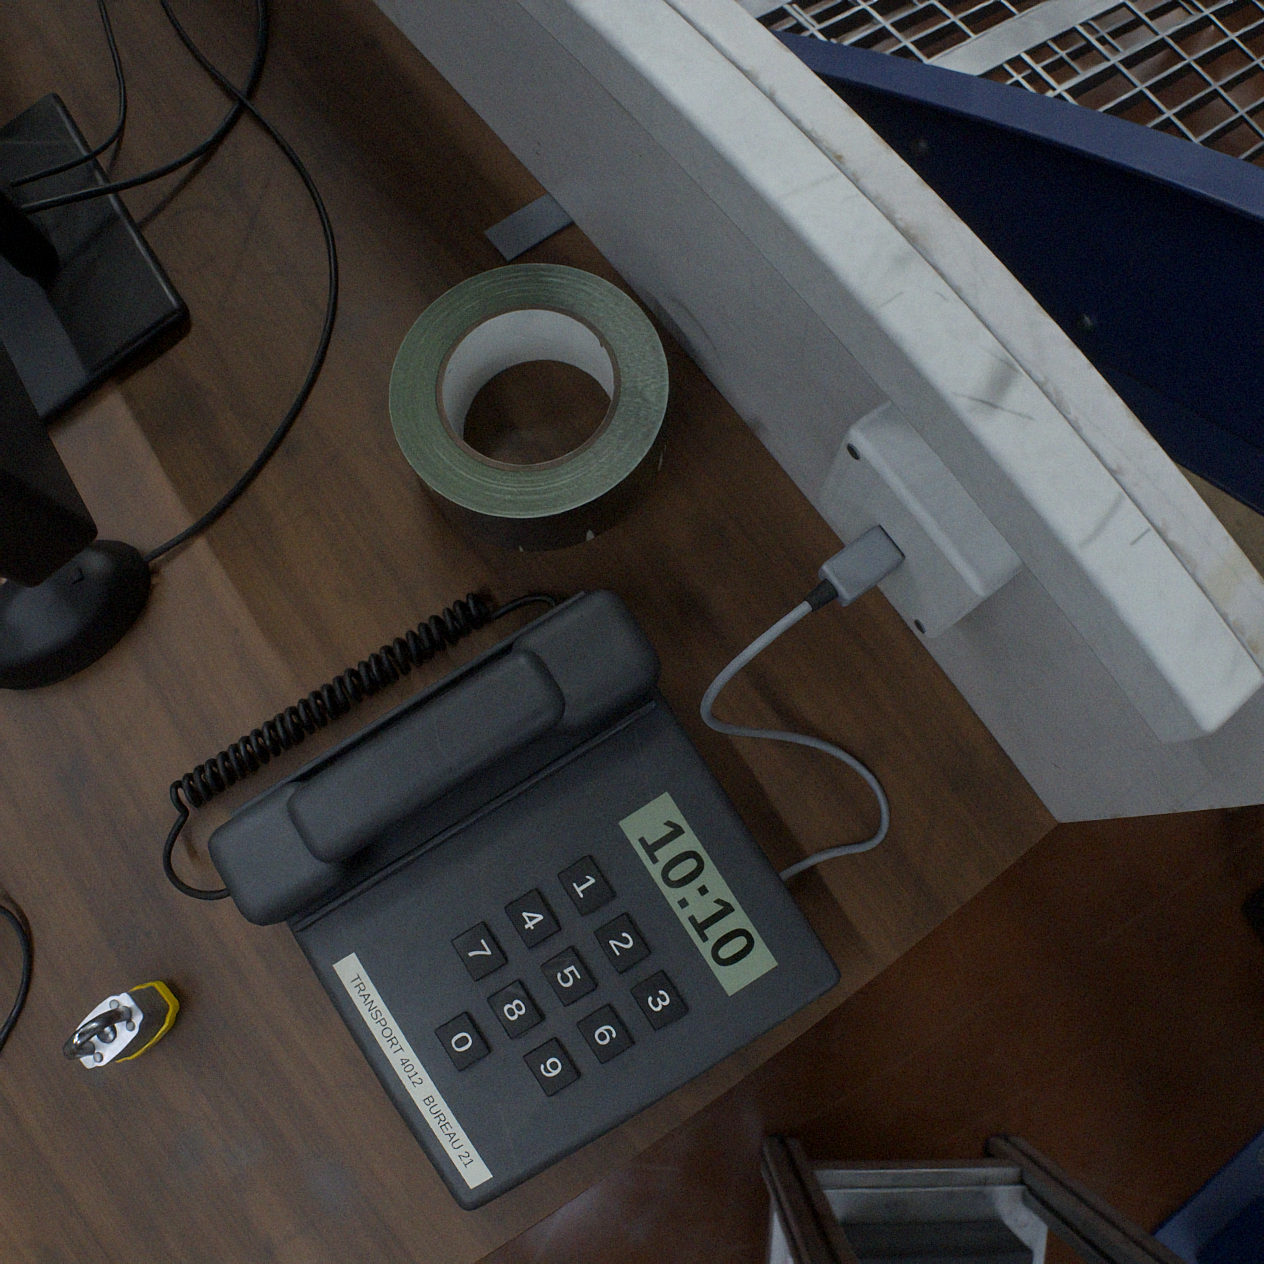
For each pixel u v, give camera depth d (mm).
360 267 511
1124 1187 1103
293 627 473
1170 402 703
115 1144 425
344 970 409
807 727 464
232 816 413
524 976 409
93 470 490
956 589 320
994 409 259
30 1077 430
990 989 1154
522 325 463
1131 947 1162
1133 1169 1107
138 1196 420
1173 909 1170
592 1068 401
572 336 467
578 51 307
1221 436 668
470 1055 400
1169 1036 1139
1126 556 251
